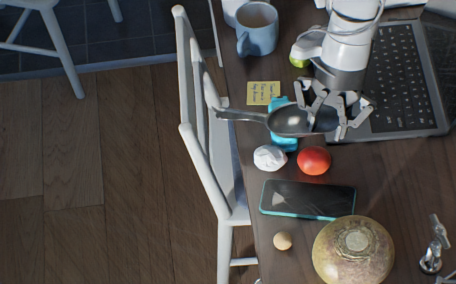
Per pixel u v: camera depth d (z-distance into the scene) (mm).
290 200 1543
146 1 2900
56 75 2734
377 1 1263
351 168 1585
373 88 1674
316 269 1409
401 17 1795
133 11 2877
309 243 1501
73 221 2415
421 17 1750
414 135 1605
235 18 1699
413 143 1608
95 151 2551
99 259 2339
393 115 1633
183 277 2290
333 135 1616
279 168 1596
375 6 1272
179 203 2425
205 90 1985
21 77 2737
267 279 1466
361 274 1377
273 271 1474
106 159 2531
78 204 2446
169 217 2401
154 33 2812
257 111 1677
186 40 1769
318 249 1398
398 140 1614
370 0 1259
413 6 1810
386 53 1723
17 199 2470
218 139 1997
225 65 1751
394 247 1485
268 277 1468
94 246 2363
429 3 1714
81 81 2713
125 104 2647
